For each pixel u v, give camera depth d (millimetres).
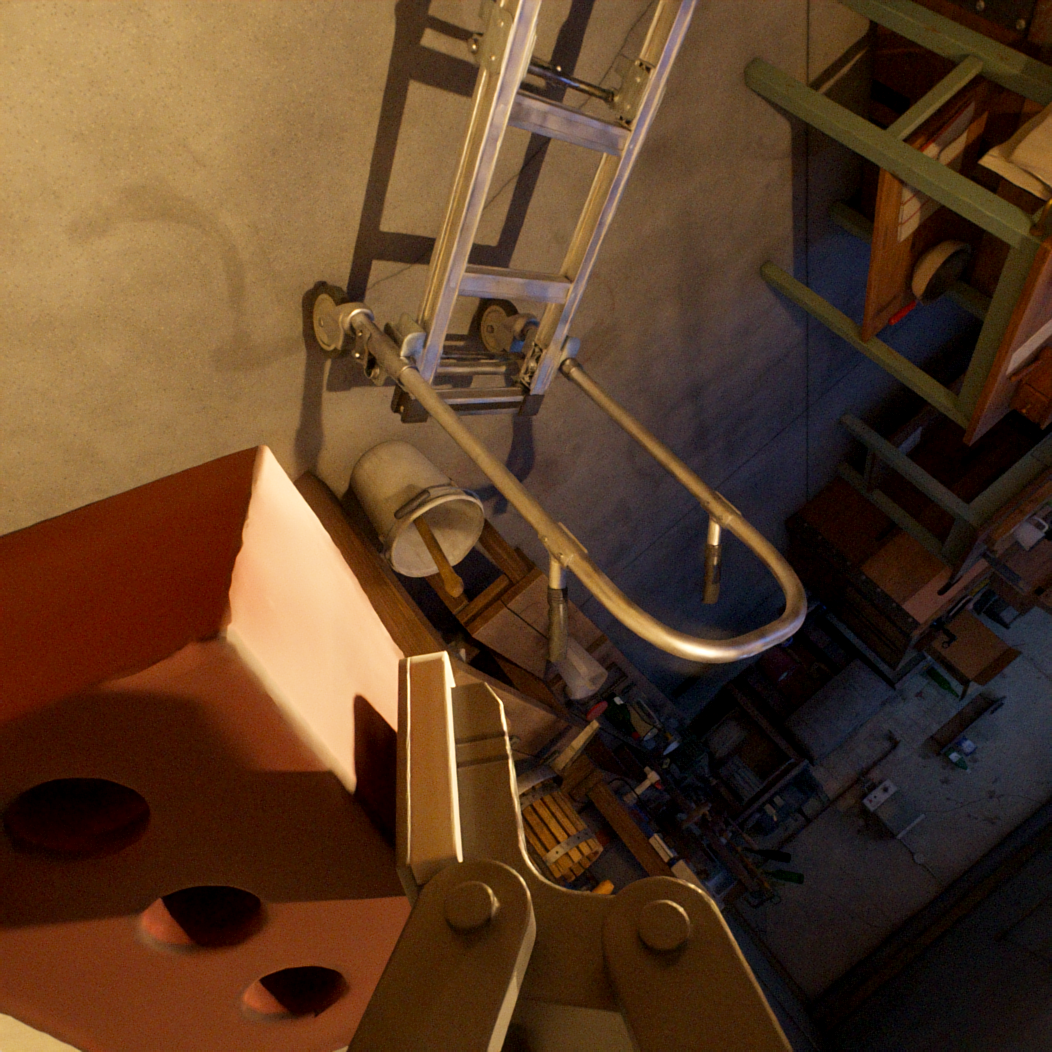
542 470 2179
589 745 2863
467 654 2336
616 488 2527
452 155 1312
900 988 4947
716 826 3768
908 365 1921
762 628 1068
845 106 1863
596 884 1944
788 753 5498
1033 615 5872
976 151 1622
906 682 5429
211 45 997
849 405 3288
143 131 1017
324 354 1354
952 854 5539
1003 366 1561
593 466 2337
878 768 5834
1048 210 1249
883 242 1652
